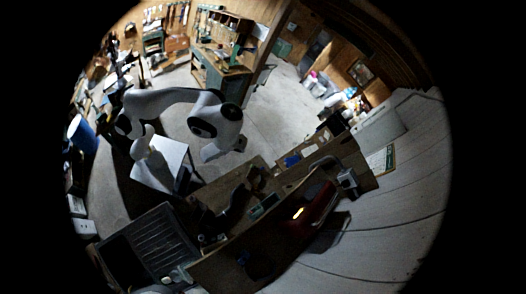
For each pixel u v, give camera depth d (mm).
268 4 835
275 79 3379
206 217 844
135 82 1069
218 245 620
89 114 1087
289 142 2563
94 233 563
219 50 1652
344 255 301
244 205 973
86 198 740
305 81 3604
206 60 1622
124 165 1340
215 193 935
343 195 653
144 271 603
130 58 1097
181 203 817
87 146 832
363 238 301
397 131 593
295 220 394
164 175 907
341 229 444
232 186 999
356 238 329
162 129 1791
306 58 5708
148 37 1616
